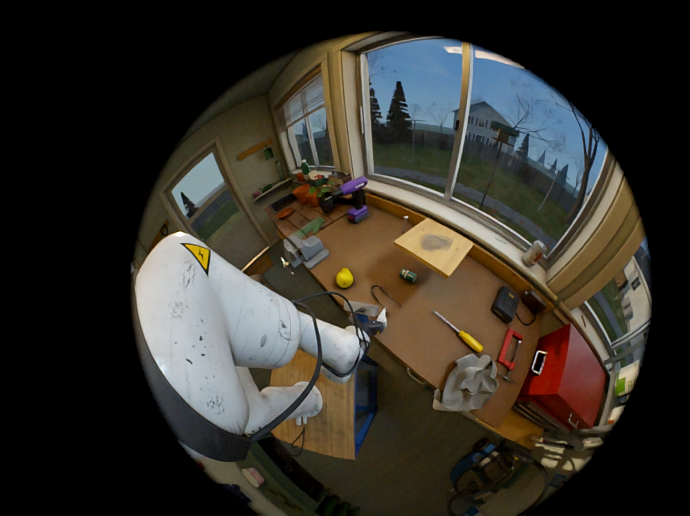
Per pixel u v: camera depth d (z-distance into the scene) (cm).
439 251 40.6
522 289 54.6
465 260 66.2
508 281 58.6
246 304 7.8
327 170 110.0
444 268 37.6
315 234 77.1
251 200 131.5
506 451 54.5
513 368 39.1
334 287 59.2
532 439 31.9
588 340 30.3
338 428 33.9
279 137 90.0
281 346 11.1
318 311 148.2
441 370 43.4
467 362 40.8
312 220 88.5
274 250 199.7
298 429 31.8
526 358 42.1
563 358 27.4
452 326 49.2
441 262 38.6
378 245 70.7
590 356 22.6
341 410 37.2
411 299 56.3
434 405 35.0
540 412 28.0
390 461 76.4
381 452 81.6
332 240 73.6
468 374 36.0
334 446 30.2
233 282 7.0
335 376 26.9
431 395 108.4
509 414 46.4
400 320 52.3
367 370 107.4
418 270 63.0
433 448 82.0
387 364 123.2
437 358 45.4
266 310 9.9
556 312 45.7
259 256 195.7
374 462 75.6
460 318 52.2
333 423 34.7
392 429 93.7
